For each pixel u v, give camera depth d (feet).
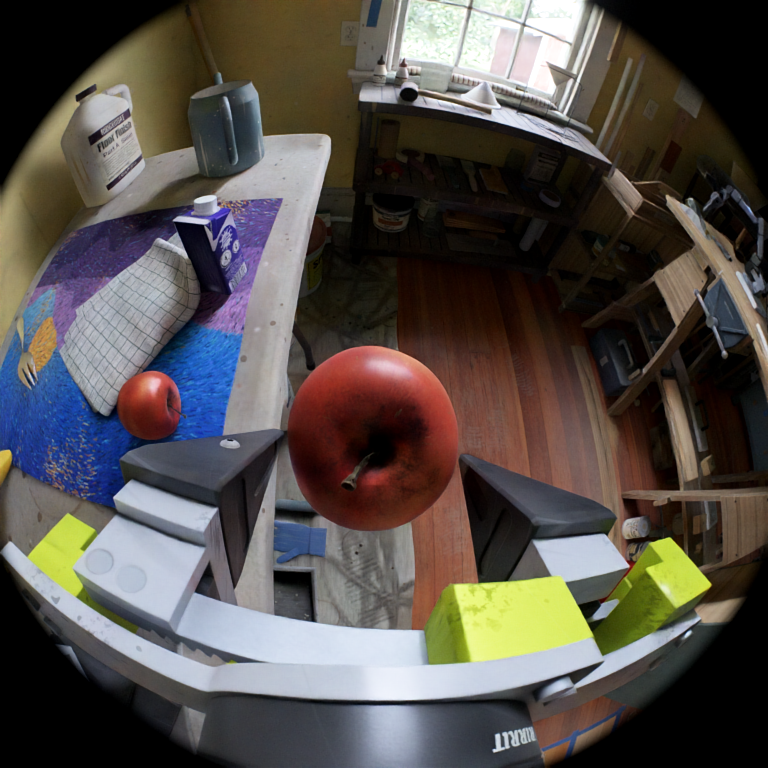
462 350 4.078
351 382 0.334
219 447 0.260
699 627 1.155
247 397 1.001
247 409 0.983
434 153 3.950
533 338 4.306
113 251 1.236
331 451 0.324
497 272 4.812
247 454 0.259
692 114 2.018
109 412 0.867
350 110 3.317
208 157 1.419
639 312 3.535
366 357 0.354
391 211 4.027
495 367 4.020
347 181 4.396
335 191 4.489
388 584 2.784
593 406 3.890
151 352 0.967
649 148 2.857
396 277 4.489
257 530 0.825
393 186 3.335
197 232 0.871
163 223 1.341
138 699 0.389
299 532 2.913
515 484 0.283
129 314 1.036
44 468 0.728
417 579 2.838
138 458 0.184
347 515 0.332
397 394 0.335
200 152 1.392
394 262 4.633
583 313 4.677
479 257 4.395
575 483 3.419
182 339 1.054
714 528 2.234
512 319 4.411
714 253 1.854
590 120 2.992
